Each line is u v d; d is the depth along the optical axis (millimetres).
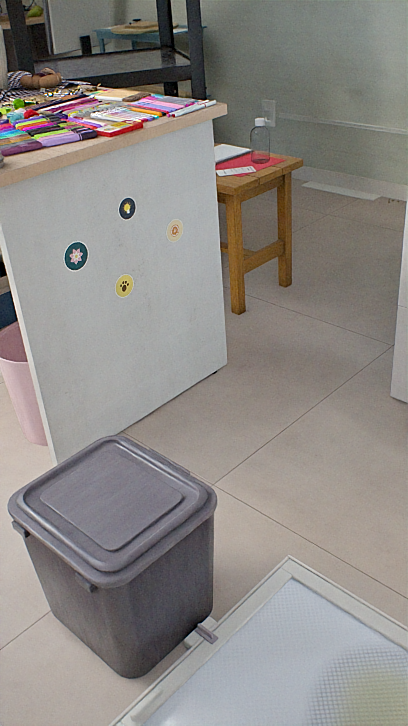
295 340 2200
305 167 3470
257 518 1560
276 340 2208
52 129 1535
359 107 3132
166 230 1730
